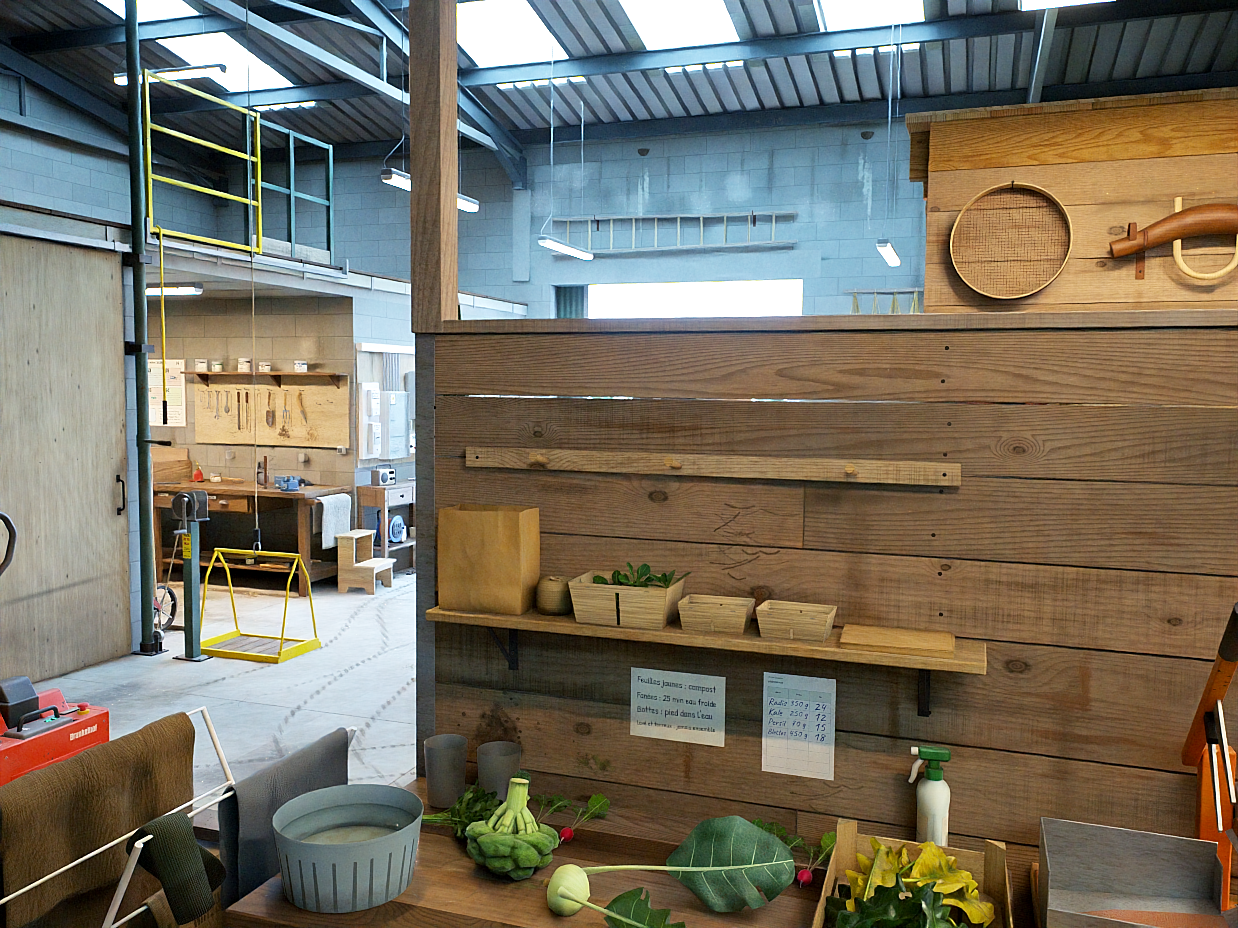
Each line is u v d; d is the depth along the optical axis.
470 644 2.356
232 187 13.622
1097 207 4.106
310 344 9.147
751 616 2.078
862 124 10.904
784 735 2.122
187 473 9.613
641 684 2.220
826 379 2.049
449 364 2.327
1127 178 4.064
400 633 7.354
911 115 4.294
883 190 10.878
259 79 11.323
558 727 2.297
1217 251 3.979
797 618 1.958
